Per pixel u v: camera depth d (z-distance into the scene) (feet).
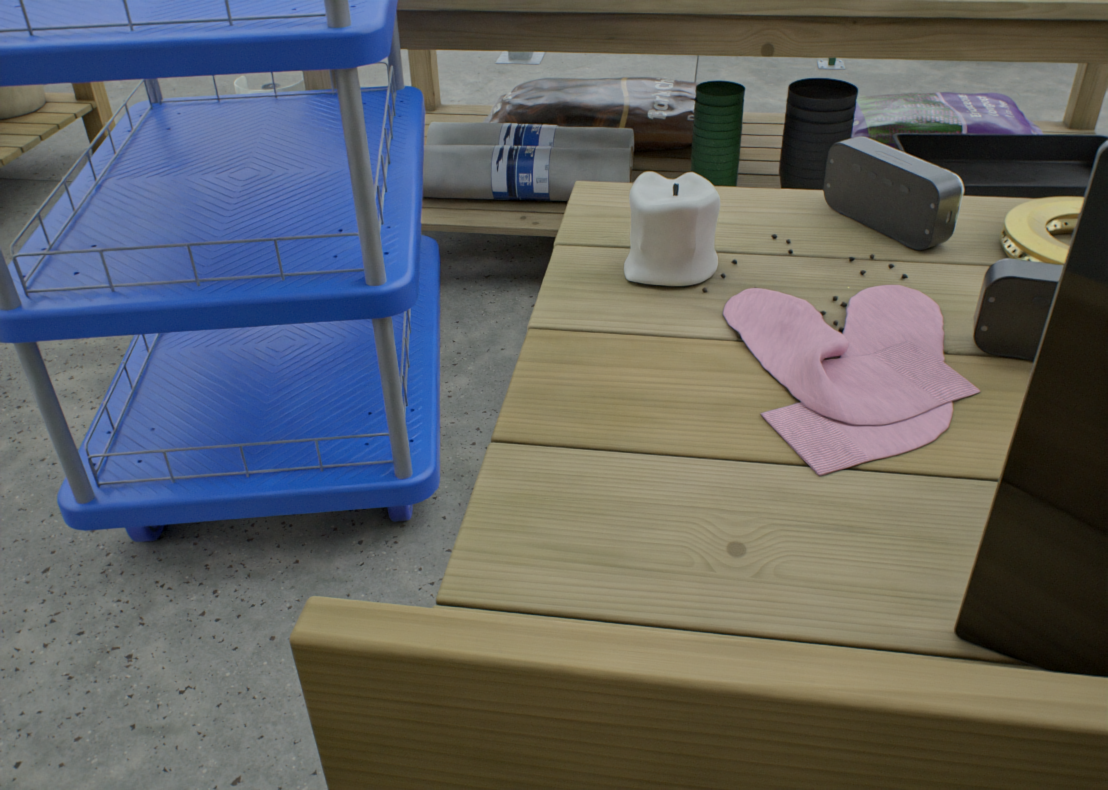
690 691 1.040
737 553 1.787
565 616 1.685
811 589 1.711
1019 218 2.705
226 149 5.975
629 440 2.067
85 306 4.437
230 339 6.364
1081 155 7.765
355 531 5.789
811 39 6.549
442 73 12.922
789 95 7.073
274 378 5.984
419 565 5.547
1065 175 7.600
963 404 2.141
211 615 5.280
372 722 1.160
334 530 5.801
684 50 6.719
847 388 2.173
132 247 4.440
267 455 5.366
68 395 7.024
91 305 4.441
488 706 1.108
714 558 1.778
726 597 1.700
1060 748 1.000
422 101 6.677
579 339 2.398
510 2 6.616
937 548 1.784
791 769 1.087
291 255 4.793
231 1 4.258
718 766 1.104
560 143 8.139
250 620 5.244
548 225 7.667
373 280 4.503
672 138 8.606
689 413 2.139
